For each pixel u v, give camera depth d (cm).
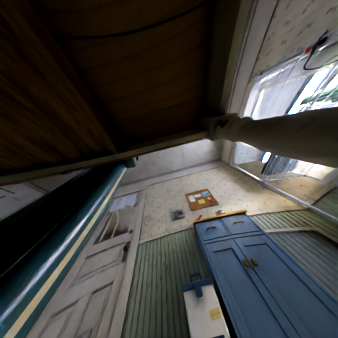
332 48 110.2
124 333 100.8
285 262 84.1
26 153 34.9
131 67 33.6
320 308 73.1
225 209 159.0
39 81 27.2
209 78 36.2
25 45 25.0
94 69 33.2
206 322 71.4
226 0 27.8
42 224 29.3
